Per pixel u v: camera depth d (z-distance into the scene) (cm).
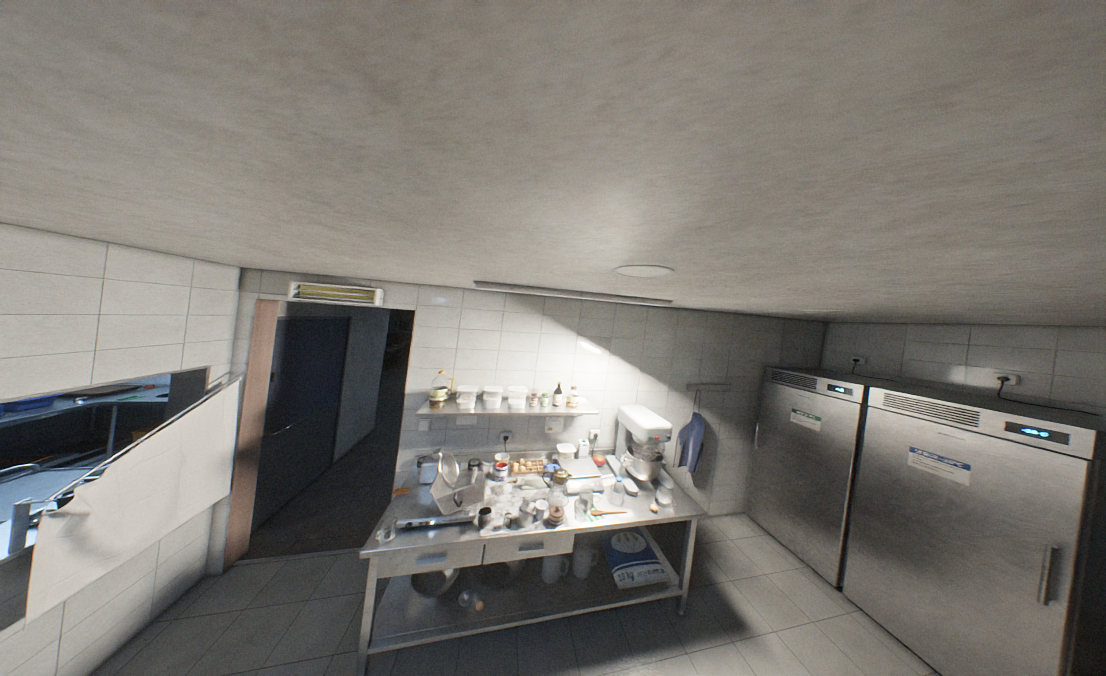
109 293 107.4
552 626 147.0
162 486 124.7
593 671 129.3
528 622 136.7
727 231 47.2
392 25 16.9
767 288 101.9
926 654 140.3
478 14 15.9
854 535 172.8
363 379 319.9
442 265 102.9
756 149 25.8
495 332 193.6
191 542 150.4
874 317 186.9
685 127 23.6
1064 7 13.7
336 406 273.6
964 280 69.1
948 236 42.6
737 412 245.3
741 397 245.8
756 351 247.8
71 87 24.1
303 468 236.2
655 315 222.6
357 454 303.0
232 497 161.7
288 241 80.5
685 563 157.7
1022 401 162.1
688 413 233.4
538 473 182.0
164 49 19.7
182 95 24.1
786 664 137.5
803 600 171.7
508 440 194.9
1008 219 35.8
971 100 19.1
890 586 155.3
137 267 114.4
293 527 199.1
